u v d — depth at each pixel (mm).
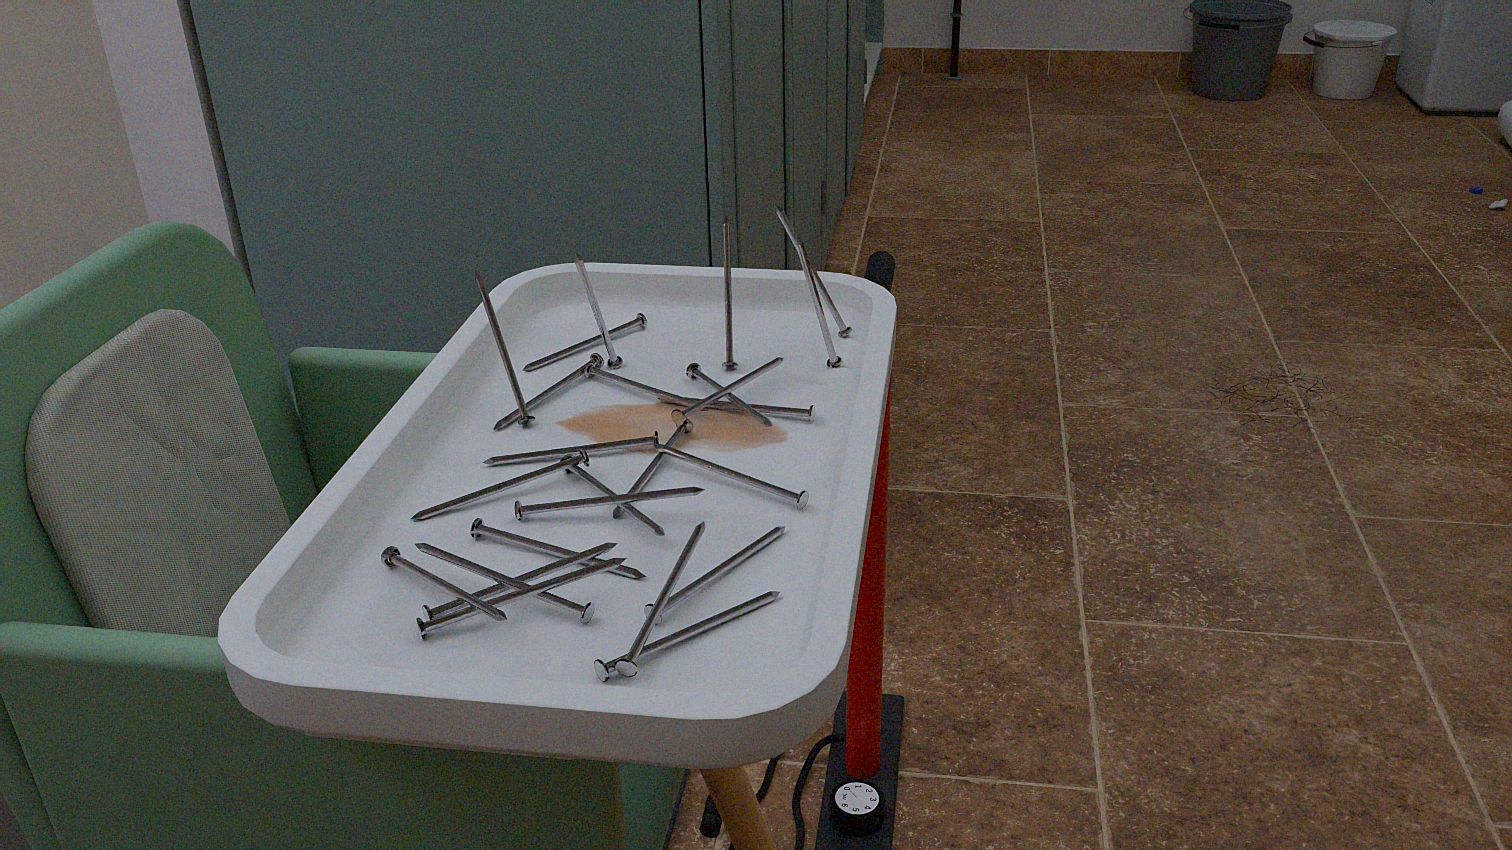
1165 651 1649
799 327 796
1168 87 4071
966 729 1529
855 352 764
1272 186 3223
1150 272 2749
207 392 743
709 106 1390
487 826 581
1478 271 2724
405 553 588
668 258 1480
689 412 675
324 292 1565
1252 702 1562
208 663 559
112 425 665
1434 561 1811
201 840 613
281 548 557
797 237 694
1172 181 3270
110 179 1576
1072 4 4129
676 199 1444
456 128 1441
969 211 3099
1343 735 1510
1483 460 2049
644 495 603
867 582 1313
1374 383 2286
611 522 608
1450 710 1544
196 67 1457
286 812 596
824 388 724
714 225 1454
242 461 772
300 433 857
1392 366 2343
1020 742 1508
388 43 1405
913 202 3162
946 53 4247
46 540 632
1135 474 2029
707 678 508
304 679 481
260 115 1466
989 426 2172
